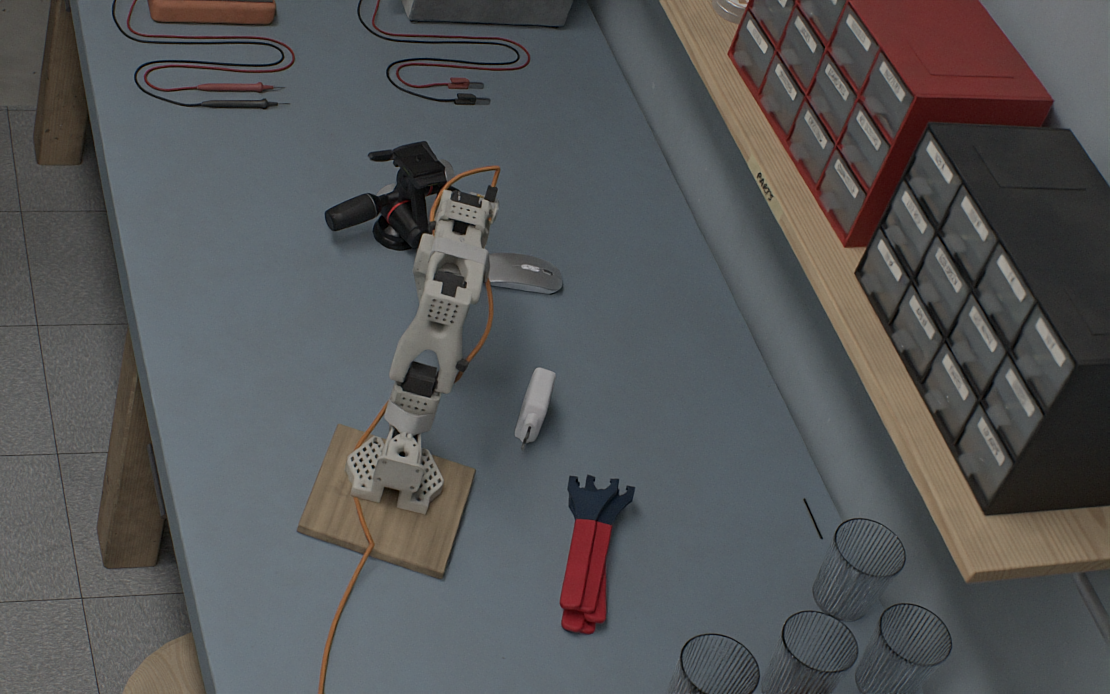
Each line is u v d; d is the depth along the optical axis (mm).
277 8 2814
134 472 2935
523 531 2226
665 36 2821
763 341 2576
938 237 1833
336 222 2437
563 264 2578
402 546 2143
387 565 2136
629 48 2935
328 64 2750
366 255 2486
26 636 2949
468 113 2756
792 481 2405
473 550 2186
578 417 2382
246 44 2733
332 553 2126
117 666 2959
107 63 2620
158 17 2701
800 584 2285
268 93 2667
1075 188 1823
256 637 2017
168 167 2502
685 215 2725
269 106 2647
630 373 2464
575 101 2847
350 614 2074
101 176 2508
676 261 2647
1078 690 1967
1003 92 1913
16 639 2939
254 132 2599
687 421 2430
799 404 2492
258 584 2067
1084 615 1958
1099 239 1775
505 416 2349
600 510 2230
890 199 1898
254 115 2625
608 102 2868
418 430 2177
